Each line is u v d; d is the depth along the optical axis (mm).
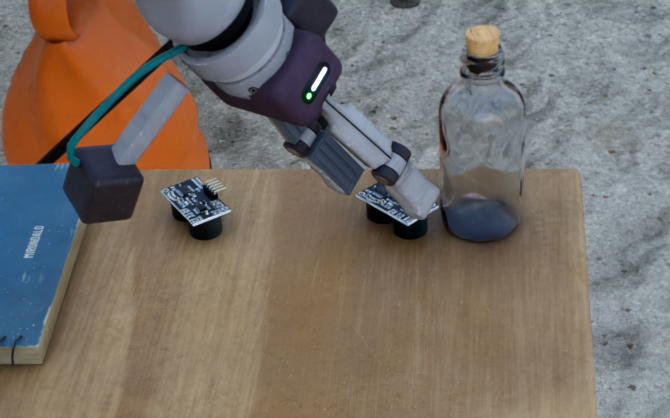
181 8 538
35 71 1613
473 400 597
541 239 677
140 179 577
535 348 618
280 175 734
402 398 601
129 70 1620
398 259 673
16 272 670
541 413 588
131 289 671
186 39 551
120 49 1619
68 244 683
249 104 599
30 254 680
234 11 550
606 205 1967
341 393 606
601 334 1764
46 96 1591
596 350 1743
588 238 1913
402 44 2348
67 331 651
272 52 571
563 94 2194
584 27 2348
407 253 676
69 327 653
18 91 1663
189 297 663
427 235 686
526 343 621
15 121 1670
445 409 594
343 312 647
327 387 610
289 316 647
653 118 2125
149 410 607
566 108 2163
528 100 2188
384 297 653
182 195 703
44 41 1568
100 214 580
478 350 620
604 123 2124
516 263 664
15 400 618
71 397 617
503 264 664
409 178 637
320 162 670
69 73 1575
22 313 646
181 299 663
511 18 2389
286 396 607
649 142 2077
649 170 2023
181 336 642
